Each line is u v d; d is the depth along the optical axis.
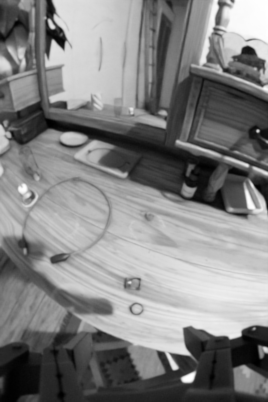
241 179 0.432
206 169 0.460
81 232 0.250
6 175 0.298
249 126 0.190
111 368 0.302
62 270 0.187
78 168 0.377
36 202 0.269
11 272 0.520
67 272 0.187
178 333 0.144
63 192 0.309
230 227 0.309
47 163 0.370
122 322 0.148
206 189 0.348
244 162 0.230
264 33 0.197
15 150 0.389
